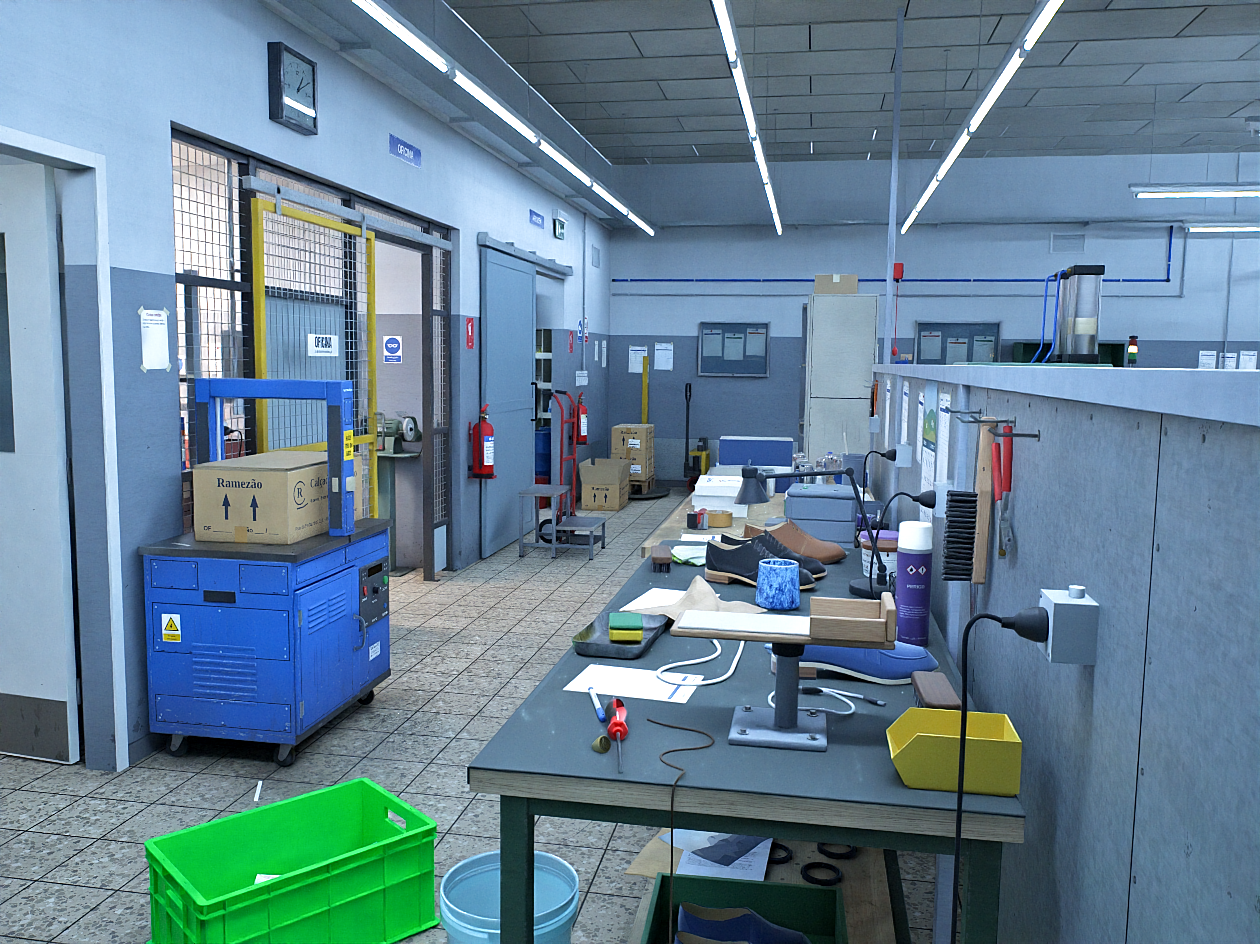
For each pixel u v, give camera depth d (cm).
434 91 573.8
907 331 1109.2
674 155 1089.3
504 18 658.7
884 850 263.8
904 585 196.8
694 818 135.9
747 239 1130.1
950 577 182.3
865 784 133.1
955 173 1084.4
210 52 392.7
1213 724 80.9
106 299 338.0
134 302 353.7
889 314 647.1
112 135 340.0
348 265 507.0
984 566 180.6
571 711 159.2
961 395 213.2
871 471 543.2
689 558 274.7
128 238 349.5
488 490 730.4
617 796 134.1
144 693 366.0
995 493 169.2
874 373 537.9
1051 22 650.9
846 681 176.1
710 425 1158.0
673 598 235.3
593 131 981.5
